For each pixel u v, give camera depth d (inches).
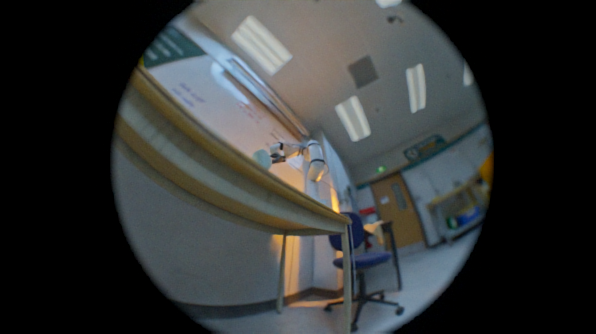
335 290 24.79
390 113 80.28
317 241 43.11
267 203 9.88
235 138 33.93
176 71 17.28
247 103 45.13
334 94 76.07
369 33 37.92
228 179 7.70
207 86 28.49
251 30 40.19
